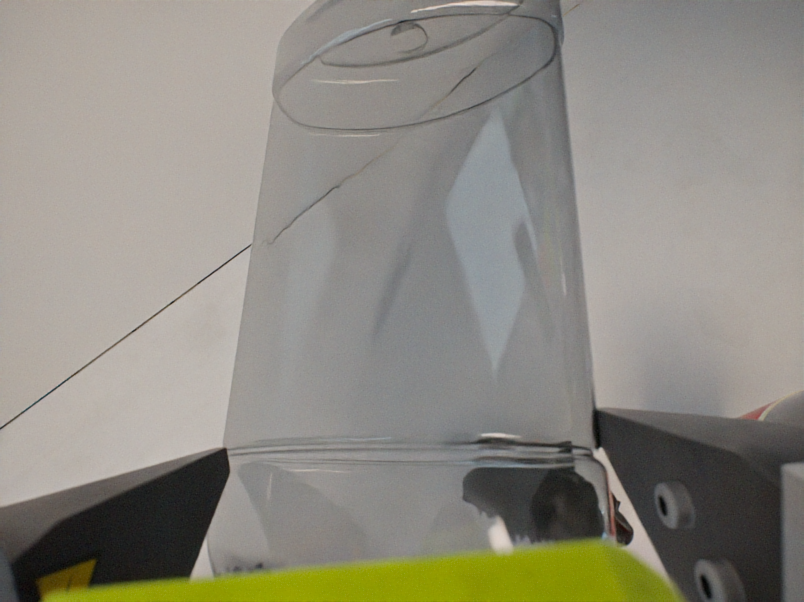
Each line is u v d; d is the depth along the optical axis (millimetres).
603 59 495
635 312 397
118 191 341
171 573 90
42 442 412
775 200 419
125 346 437
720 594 64
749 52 478
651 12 510
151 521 85
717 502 67
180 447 398
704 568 66
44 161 297
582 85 486
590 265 416
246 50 329
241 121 364
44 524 65
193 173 369
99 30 269
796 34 480
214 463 112
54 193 314
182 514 96
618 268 412
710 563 66
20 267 333
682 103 465
